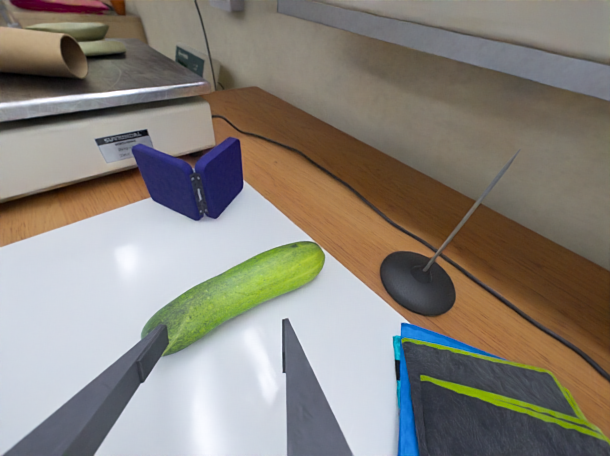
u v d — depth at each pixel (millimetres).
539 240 361
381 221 350
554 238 387
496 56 243
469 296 276
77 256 254
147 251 268
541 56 222
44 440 92
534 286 298
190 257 269
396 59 443
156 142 344
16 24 1137
